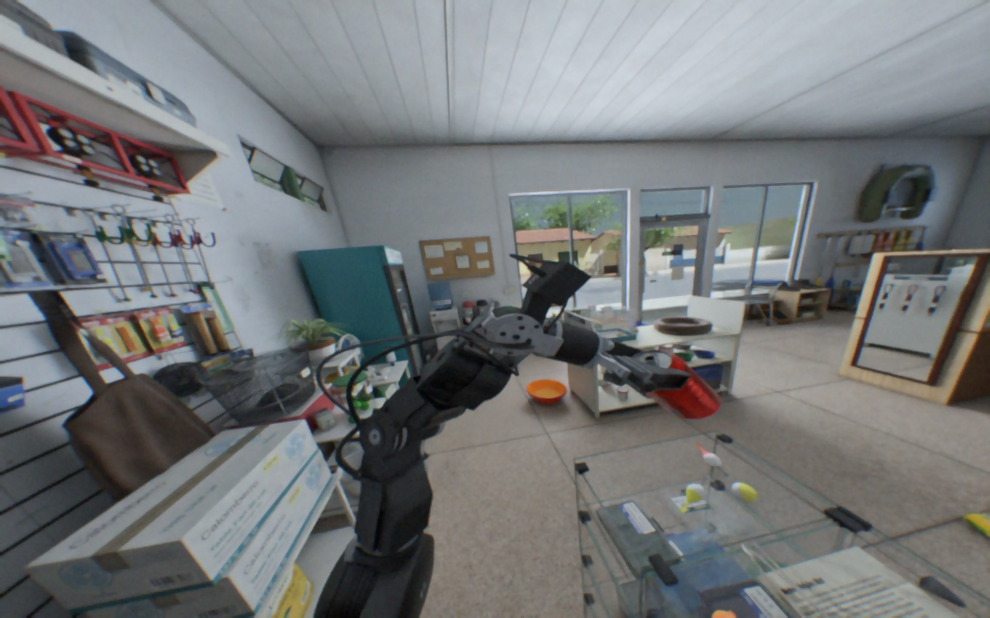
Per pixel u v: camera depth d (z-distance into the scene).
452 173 2.944
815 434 1.640
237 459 0.795
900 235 4.124
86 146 0.786
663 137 3.121
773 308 4.107
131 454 0.715
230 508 0.666
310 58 1.597
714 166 3.426
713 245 3.754
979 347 1.691
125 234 0.885
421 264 3.164
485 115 2.358
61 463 0.689
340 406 0.279
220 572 0.617
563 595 0.957
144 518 0.614
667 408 0.320
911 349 1.898
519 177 3.072
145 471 0.732
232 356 1.212
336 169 2.754
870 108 2.822
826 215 3.929
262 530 0.731
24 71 0.620
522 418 2.061
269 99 1.924
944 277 1.716
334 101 2.004
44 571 0.530
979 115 3.235
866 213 3.872
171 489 0.696
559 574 1.021
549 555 1.090
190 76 1.330
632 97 2.268
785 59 1.950
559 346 0.251
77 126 0.833
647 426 1.845
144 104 0.783
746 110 2.649
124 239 0.833
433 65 1.731
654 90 2.195
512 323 0.237
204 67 1.429
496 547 1.137
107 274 0.852
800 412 1.860
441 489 1.460
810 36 1.748
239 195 1.502
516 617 0.908
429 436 0.322
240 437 0.909
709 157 3.381
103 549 0.547
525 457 1.647
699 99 2.383
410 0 1.303
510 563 1.072
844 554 0.368
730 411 1.936
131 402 0.739
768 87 2.285
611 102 2.317
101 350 0.721
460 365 0.262
